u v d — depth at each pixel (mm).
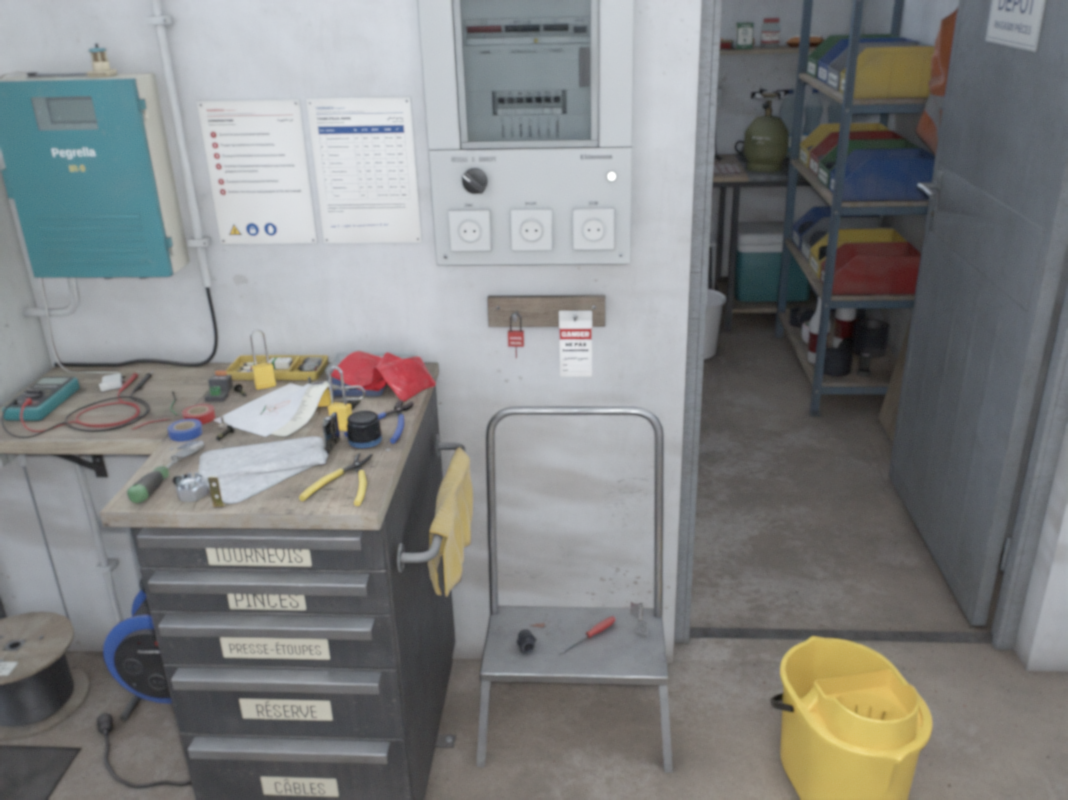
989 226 2471
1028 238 2246
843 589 2771
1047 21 2156
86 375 2162
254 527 1609
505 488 2312
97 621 2567
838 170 3419
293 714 1857
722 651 2541
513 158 1866
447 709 2373
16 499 2416
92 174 1935
